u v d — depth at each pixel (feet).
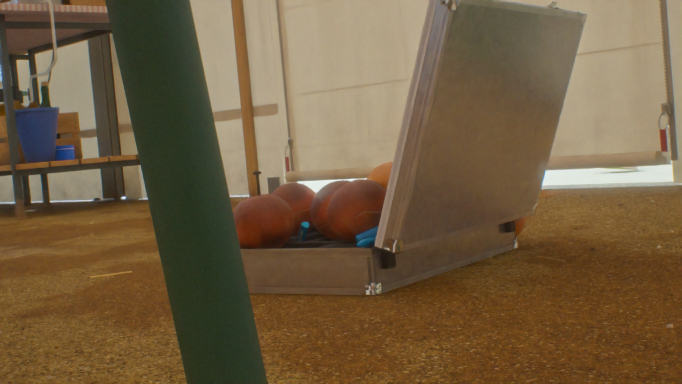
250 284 4.138
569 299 3.364
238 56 12.226
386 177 4.161
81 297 4.486
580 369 2.412
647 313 3.014
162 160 0.943
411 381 2.440
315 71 11.326
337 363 2.708
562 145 8.934
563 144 8.925
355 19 10.751
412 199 3.706
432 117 3.638
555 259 4.326
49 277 5.400
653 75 8.207
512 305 3.345
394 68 10.385
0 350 3.348
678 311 3.003
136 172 14.426
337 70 11.049
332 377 2.553
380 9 10.460
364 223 3.964
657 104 8.205
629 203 6.787
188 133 0.942
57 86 15.986
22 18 11.958
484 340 2.835
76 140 12.972
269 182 12.104
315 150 11.443
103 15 12.299
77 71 15.430
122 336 3.409
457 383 2.382
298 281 3.995
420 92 3.606
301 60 11.468
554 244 4.897
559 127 8.939
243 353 0.975
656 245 4.531
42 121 11.962
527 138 4.433
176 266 0.958
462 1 3.562
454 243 4.338
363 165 10.877
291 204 4.556
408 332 3.045
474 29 3.698
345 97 10.989
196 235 0.950
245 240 4.163
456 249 4.350
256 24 12.049
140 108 0.941
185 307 0.964
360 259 3.817
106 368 2.908
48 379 2.828
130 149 14.480
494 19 3.808
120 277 5.115
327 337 3.078
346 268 3.857
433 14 3.544
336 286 3.892
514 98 4.185
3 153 12.492
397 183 3.694
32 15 11.791
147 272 5.230
